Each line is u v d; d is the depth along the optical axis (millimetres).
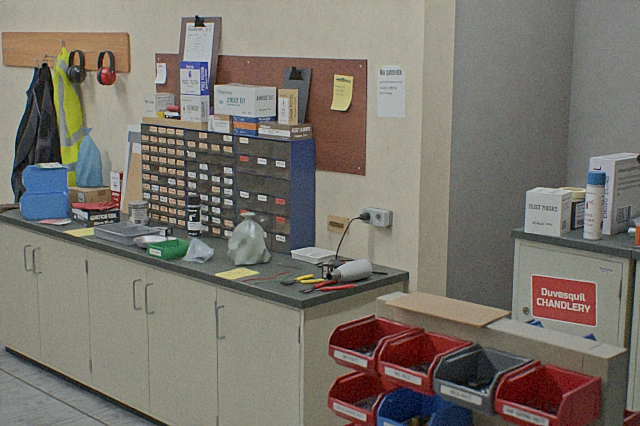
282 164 4085
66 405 4576
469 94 3927
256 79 4360
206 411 3978
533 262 3445
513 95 4163
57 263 4708
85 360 4634
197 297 3922
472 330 1506
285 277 3738
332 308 3582
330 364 3617
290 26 4172
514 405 1313
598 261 3259
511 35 4089
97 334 4523
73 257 4591
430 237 3866
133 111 5103
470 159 3994
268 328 3626
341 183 4072
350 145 3995
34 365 5125
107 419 4414
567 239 3317
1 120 6172
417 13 3669
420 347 1559
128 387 4387
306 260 4005
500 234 4237
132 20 5004
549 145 4436
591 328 3311
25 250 4853
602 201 3280
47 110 5389
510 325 1491
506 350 1464
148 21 4905
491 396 1344
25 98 5913
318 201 4186
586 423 1335
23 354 5090
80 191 5182
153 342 4194
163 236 4494
